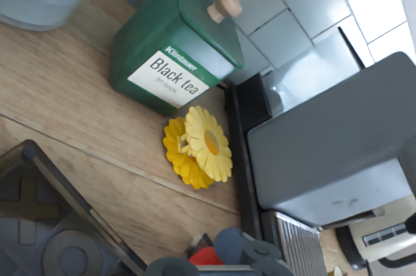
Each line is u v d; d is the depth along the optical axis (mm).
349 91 299
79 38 262
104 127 241
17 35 207
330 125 299
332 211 347
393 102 260
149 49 235
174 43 230
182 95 284
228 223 321
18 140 176
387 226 575
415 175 225
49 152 191
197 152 278
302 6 392
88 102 238
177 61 246
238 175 359
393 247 579
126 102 276
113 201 216
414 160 227
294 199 305
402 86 259
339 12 401
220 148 321
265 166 336
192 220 276
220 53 250
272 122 356
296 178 302
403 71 264
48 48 227
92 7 297
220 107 436
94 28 285
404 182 295
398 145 243
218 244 117
